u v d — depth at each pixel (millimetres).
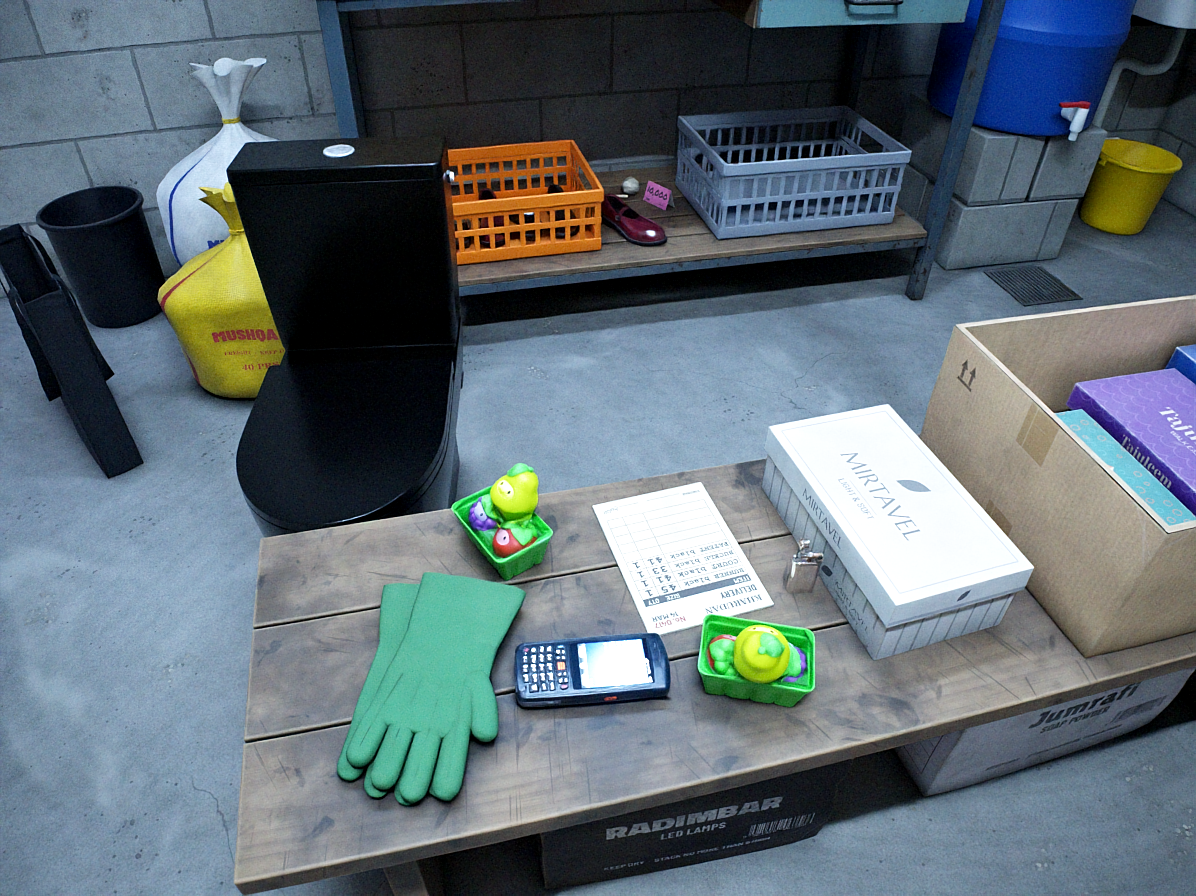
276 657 858
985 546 852
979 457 987
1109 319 1048
